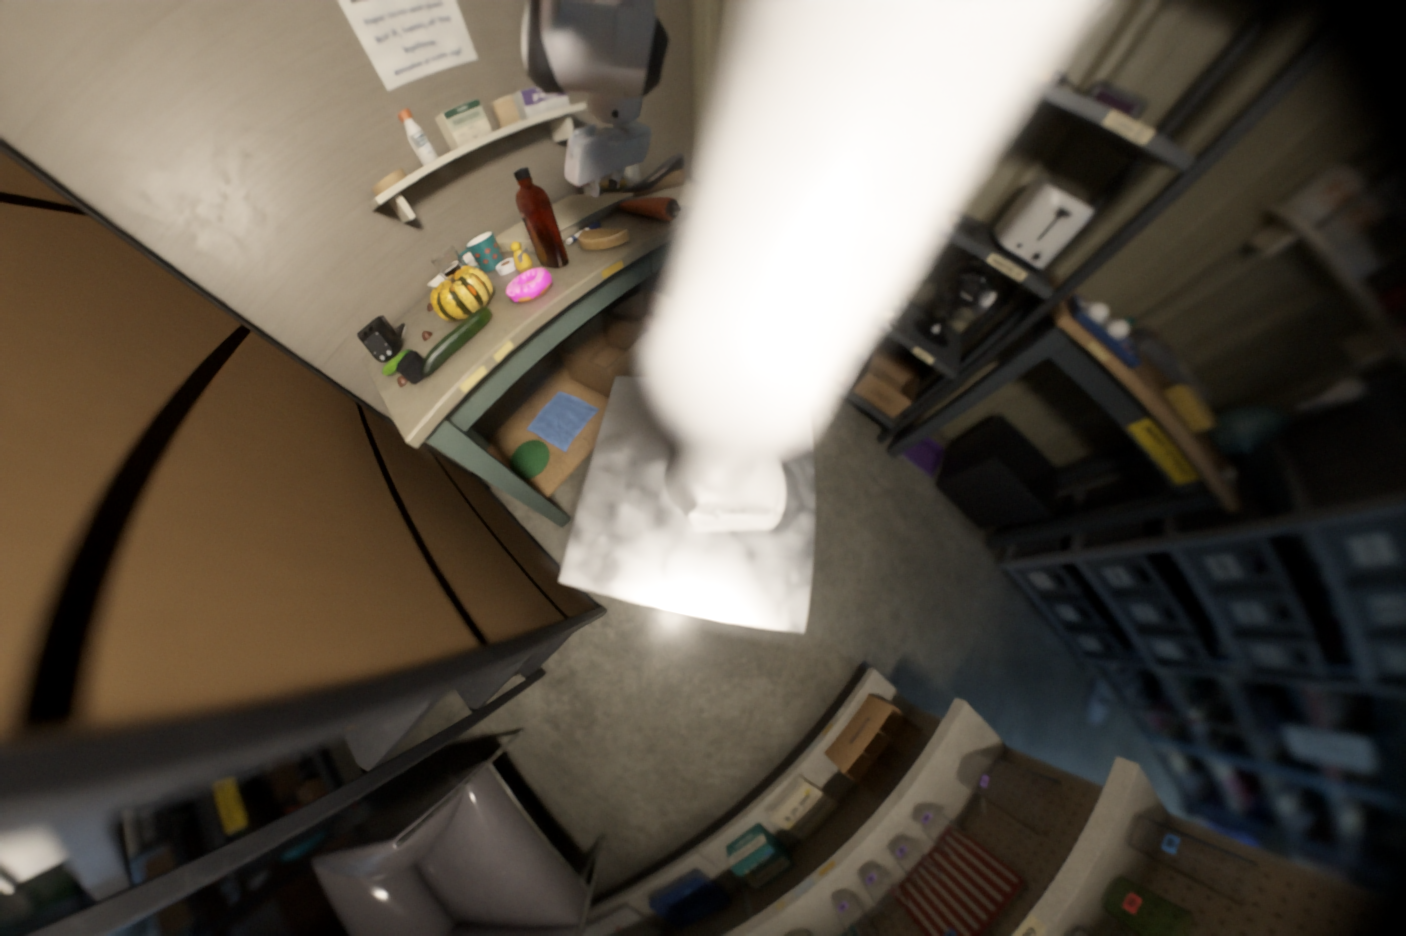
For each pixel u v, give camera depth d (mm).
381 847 300
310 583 166
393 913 290
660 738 870
